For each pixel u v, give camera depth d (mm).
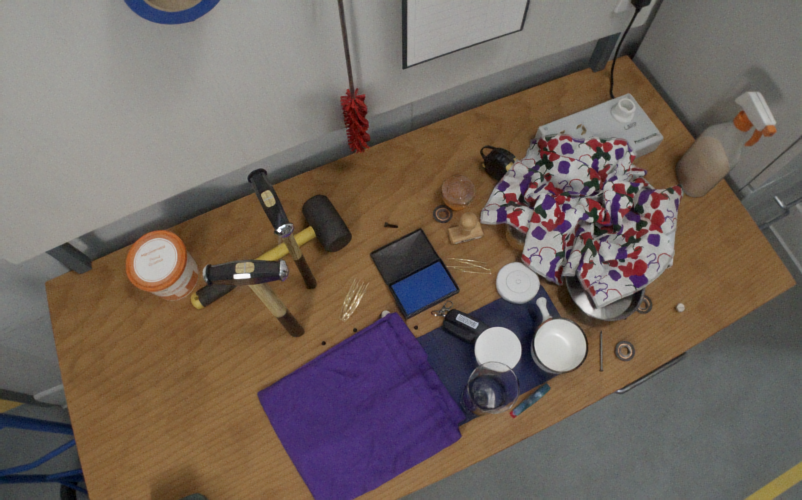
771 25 797
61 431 986
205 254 982
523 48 936
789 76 805
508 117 1077
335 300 937
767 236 1904
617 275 907
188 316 935
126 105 672
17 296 1074
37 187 723
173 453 840
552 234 898
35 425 904
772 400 1657
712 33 925
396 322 904
